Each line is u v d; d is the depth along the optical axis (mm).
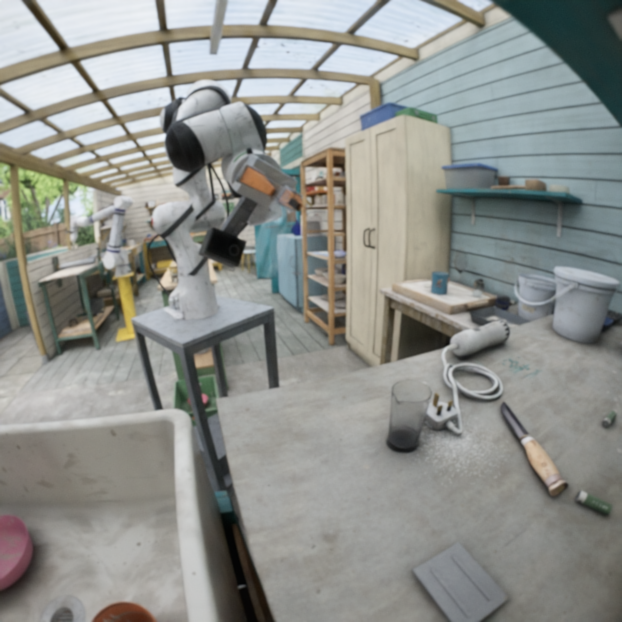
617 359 535
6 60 772
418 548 237
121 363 2430
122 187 5801
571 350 619
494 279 1566
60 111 1418
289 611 180
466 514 266
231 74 1817
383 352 1800
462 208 1697
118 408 1787
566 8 62
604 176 803
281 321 3439
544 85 909
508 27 925
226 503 535
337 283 2780
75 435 378
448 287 1564
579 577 149
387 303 1695
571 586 145
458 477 323
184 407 1860
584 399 420
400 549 239
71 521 381
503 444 364
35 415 1549
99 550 344
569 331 679
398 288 1595
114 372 2265
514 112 1133
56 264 2657
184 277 933
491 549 214
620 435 306
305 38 1365
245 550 523
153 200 6185
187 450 364
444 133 1599
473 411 452
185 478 315
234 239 484
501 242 1467
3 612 183
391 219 1821
